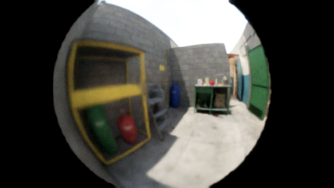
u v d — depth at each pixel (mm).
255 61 703
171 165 564
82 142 237
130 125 964
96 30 625
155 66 2075
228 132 863
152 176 381
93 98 478
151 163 605
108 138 639
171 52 2821
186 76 2620
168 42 2710
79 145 146
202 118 1703
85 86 684
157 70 2159
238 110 1487
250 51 817
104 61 930
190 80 2554
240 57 1896
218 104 1745
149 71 1879
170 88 2866
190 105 2643
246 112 1142
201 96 2376
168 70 2715
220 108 1702
